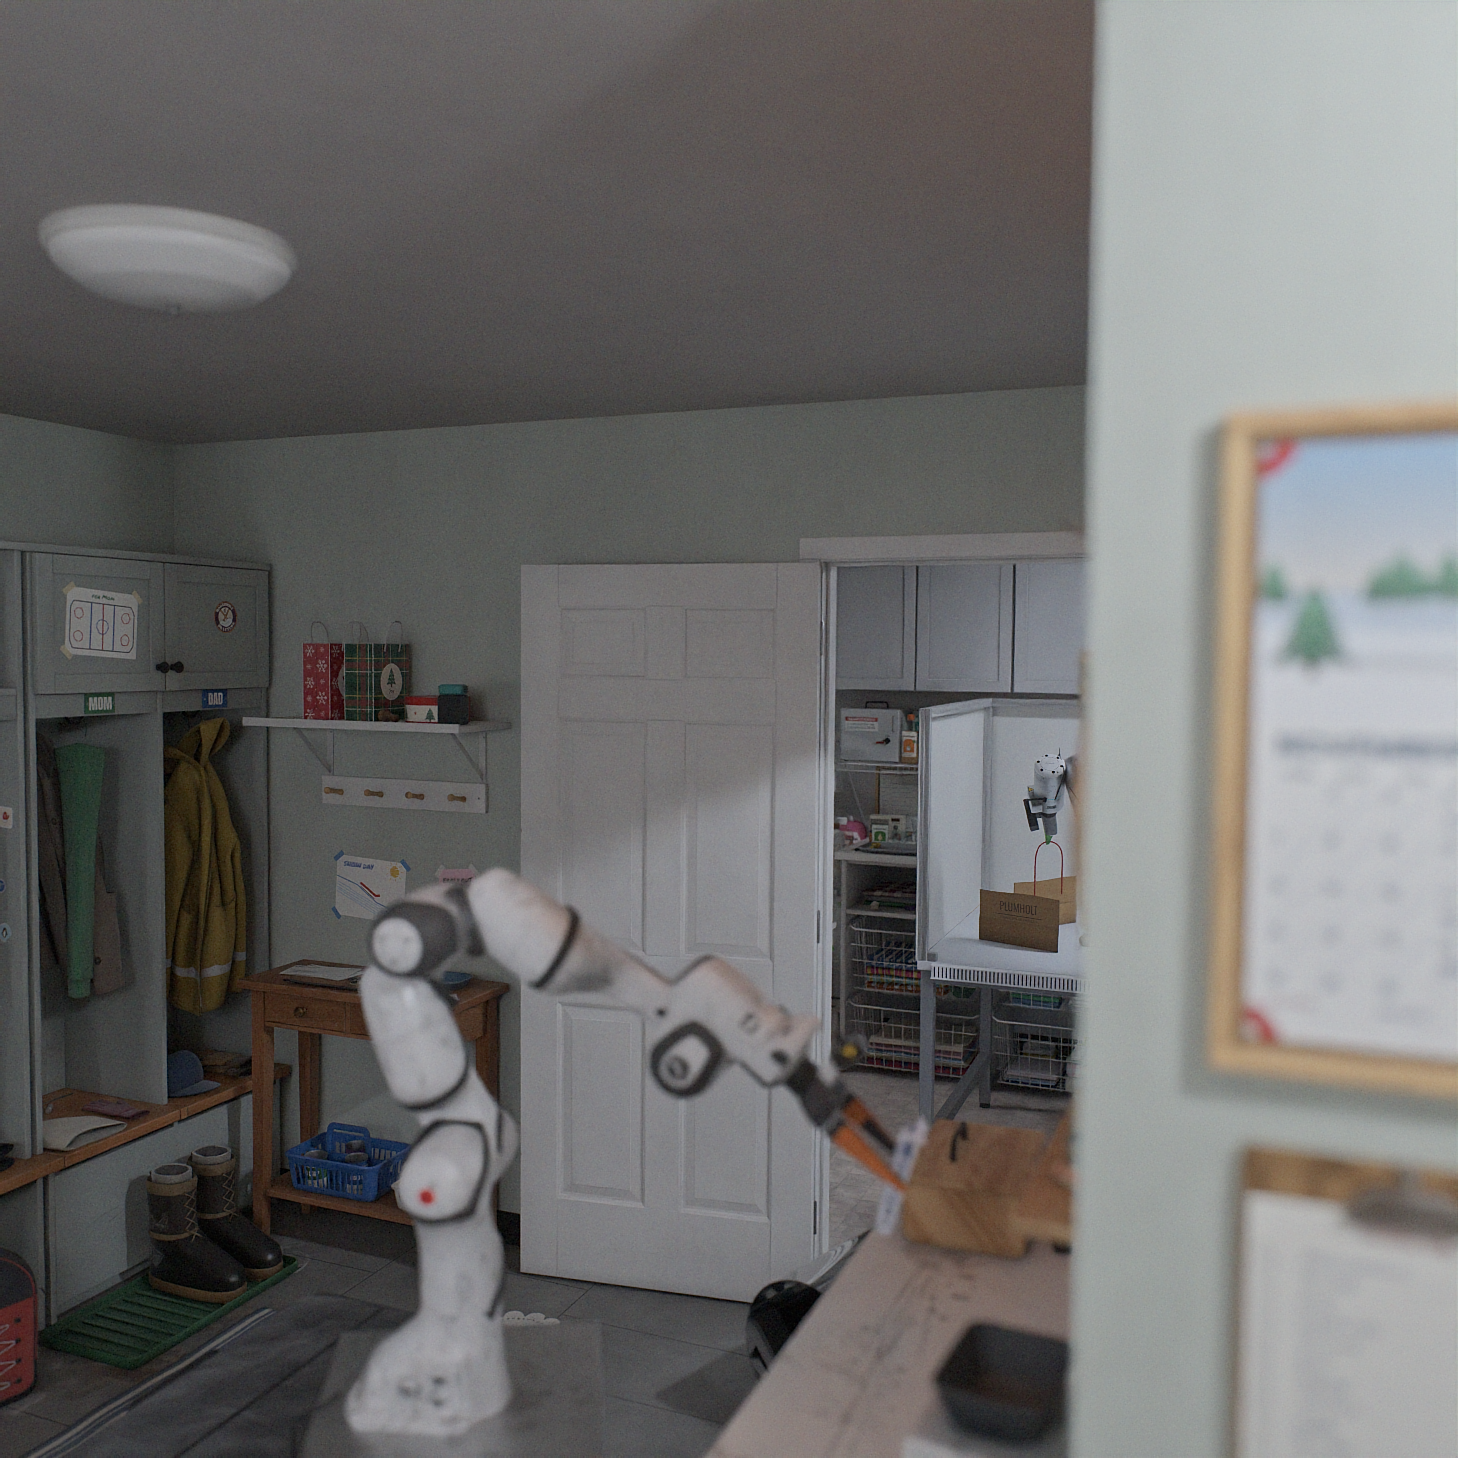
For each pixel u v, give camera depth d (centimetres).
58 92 162.7
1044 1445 127.9
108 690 373.9
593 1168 383.5
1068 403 337.0
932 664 582.8
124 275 213.0
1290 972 94.7
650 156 182.3
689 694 369.6
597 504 388.7
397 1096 184.9
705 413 374.6
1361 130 91.7
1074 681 559.6
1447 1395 92.0
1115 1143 100.8
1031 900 455.4
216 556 443.2
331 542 425.2
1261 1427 96.7
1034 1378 138.0
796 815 363.6
